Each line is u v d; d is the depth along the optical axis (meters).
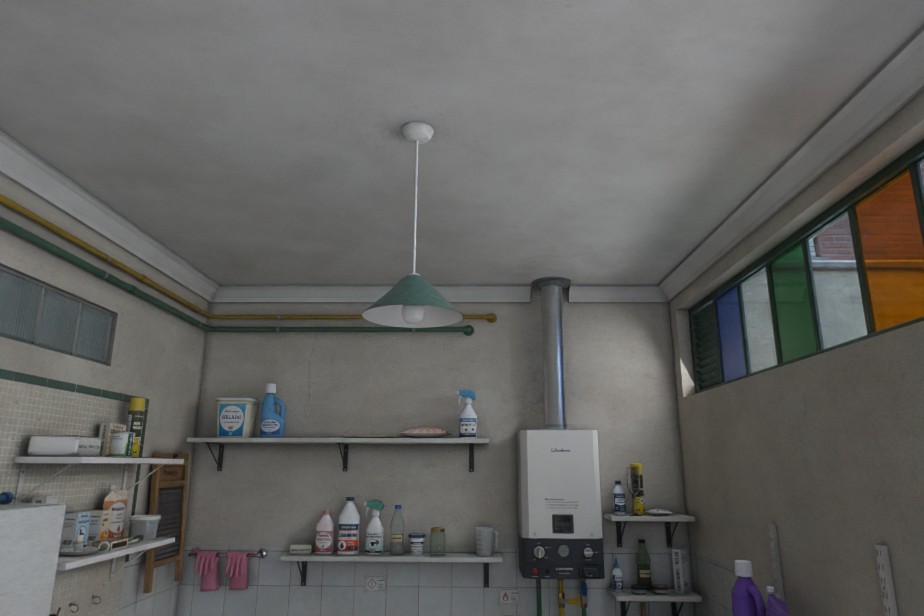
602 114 1.648
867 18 1.291
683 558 2.819
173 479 2.828
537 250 2.691
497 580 2.917
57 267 2.079
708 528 2.693
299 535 2.984
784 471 2.034
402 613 2.890
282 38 1.359
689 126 1.704
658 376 3.141
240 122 1.694
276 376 3.178
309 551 2.876
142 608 2.612
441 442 2.865
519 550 2.920
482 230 2.465
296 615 2.896
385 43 1.374
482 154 1.862
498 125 1.703
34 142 1.804
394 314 1.682
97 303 2.300
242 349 3.216
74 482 2.167
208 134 1.756
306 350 3.209
